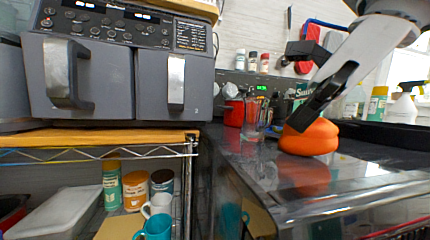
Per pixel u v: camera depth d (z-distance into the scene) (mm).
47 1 266
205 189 346
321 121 218
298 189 139
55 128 327
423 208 148
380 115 816
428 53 1282
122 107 303
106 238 456
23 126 270
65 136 268
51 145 263
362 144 350
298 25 823
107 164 536
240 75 693
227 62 744
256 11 742
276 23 783
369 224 124
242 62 691
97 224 697
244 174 163
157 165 731
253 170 180
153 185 588
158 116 323
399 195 143
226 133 394
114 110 298
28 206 608
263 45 783
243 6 719
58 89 214
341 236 114
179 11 342
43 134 273
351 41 170
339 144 338
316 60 219
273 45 800
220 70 662
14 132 261
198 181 452
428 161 250
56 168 614
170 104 264
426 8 149
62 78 215
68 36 265
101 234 468
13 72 258
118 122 335
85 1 286
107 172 540
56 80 213
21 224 401
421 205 148
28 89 259
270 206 114
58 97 215
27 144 253
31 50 249
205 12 347
